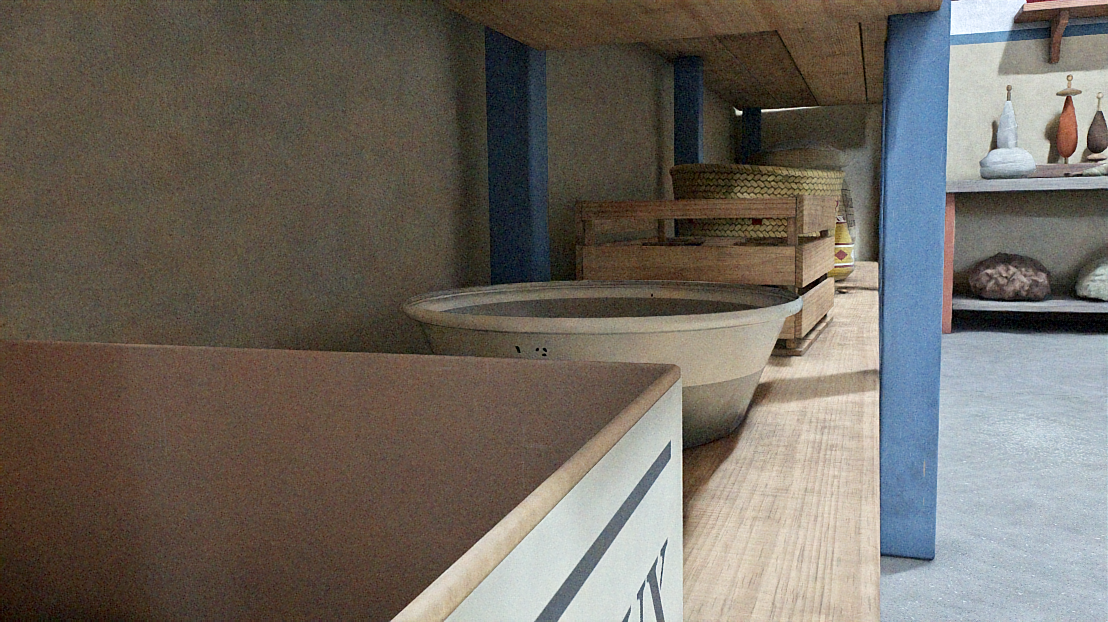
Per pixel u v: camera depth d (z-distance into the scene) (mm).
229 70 704
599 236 1647
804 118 3095
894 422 934
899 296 919
